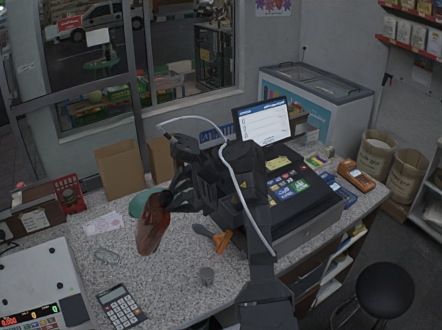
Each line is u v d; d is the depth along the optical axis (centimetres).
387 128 252.6
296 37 313.0
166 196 60.5
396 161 214.9
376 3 214.0
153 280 89.1
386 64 227.8
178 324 75.9
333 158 145.7
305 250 98.3
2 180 277.5
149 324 75.4
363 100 244.2
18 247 95.5
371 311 101.1
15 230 96.8
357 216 110.5
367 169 244.3
